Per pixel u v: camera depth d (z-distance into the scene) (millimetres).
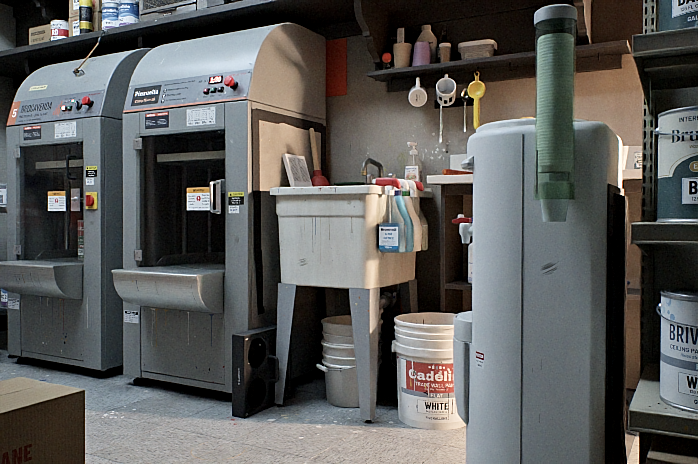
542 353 1359
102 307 2817
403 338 2218
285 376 2408
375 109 2835
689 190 1063
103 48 3351
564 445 1339
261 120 2463
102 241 2813
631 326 2333
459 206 2600
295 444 2031
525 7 2488
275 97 2548
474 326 1480
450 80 2544
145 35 3109
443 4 2646
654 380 1281
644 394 1179
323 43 2866
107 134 2831
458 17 2622
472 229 1543
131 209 2706
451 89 2601
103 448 1992
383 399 2535
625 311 1529
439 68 2558
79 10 3212
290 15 2795
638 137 2314
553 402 1349
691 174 1061
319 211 2314
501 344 1407
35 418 1261
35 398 1293
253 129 2419
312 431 2155
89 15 3218
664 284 1439
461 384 1522
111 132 2850
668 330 1112
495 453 1421
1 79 4014
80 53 3454
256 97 2440
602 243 1309
